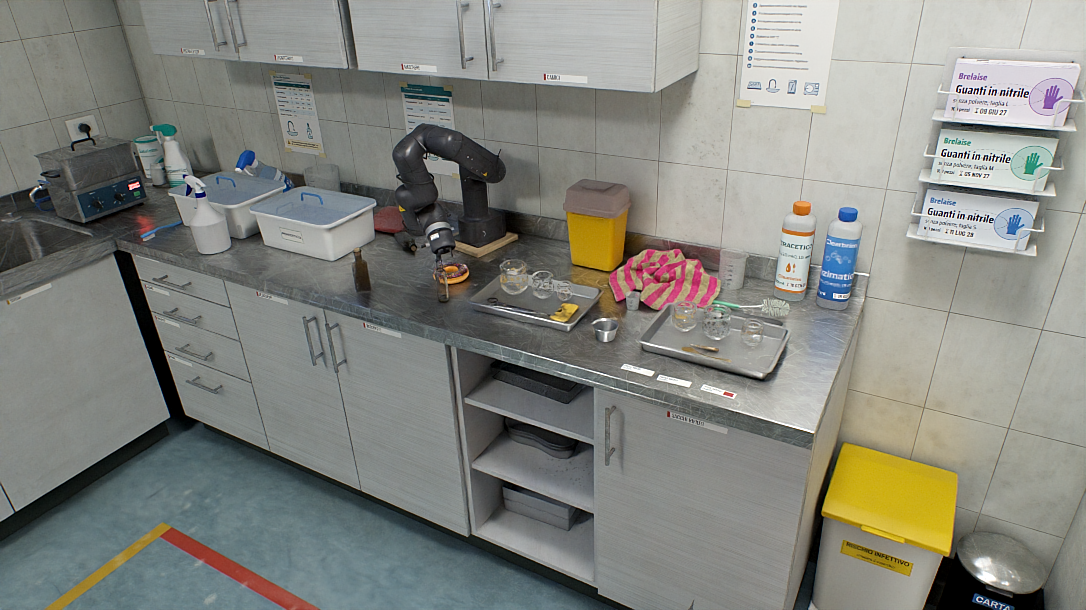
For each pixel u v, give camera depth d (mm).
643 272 2004
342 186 2741
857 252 1798
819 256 1941
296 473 2738
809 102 1784
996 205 1608
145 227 2591
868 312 1939
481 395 2040
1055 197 1611
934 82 1633
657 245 2160
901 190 1766
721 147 1948
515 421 2269
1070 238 1631
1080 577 1723
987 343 1819
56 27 2800
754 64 1811
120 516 2572
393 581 2270
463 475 2165
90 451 2635
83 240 2588
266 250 2361
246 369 2512
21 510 2524
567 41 1696
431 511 2310
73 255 2404
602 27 1639
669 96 1960
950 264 1783
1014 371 1815
